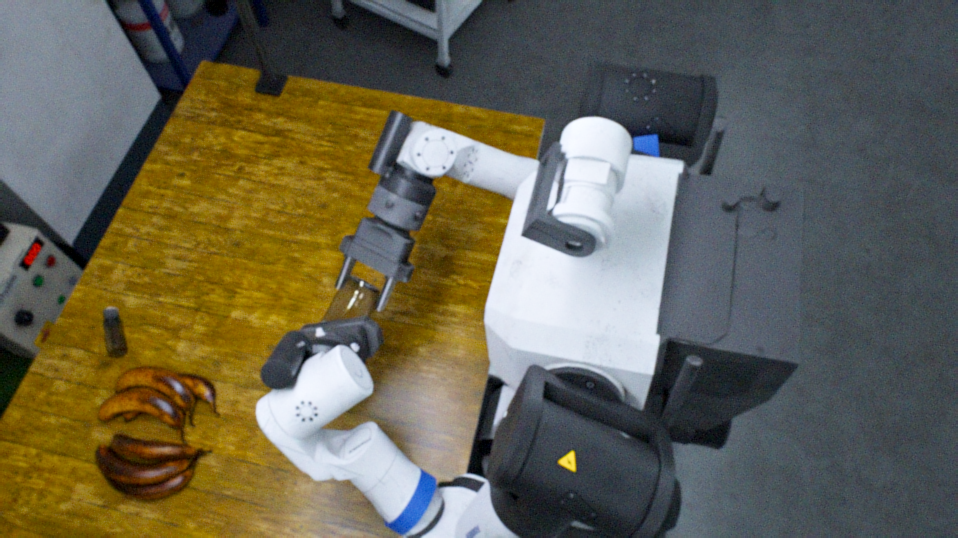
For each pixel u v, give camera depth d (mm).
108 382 1209
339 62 2676
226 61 2686
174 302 1282
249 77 1551
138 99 2143
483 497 689
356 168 1425
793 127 2491
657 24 2751
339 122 1485
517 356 662
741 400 693
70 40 1814
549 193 573
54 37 1758
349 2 2836
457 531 769
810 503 1869
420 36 2737
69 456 1148
